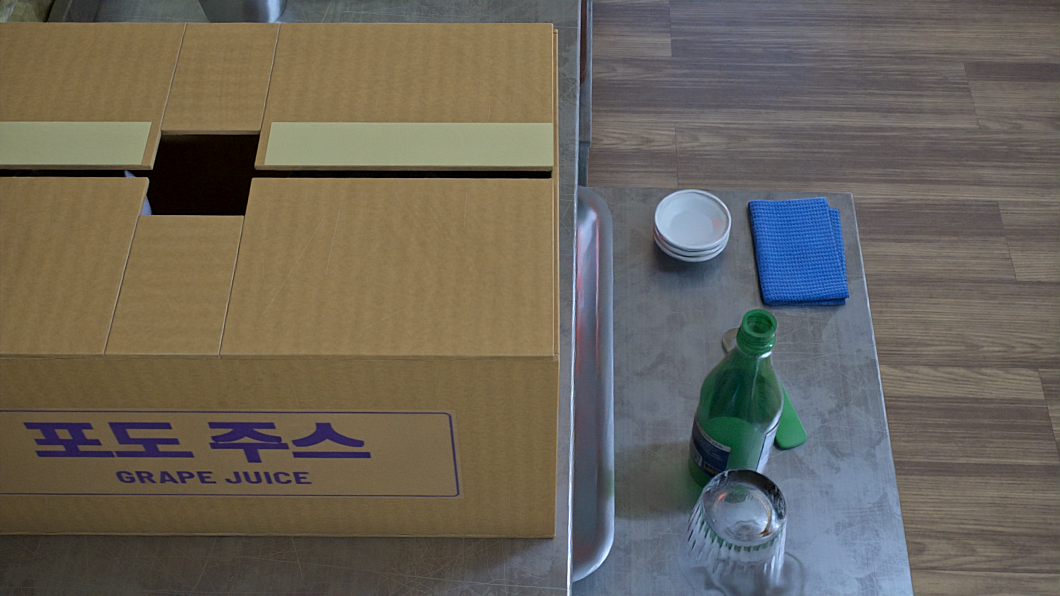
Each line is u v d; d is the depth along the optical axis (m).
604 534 1.023
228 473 0.509
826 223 1.232
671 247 1.190
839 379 1.136
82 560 0.550
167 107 0.513
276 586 0.542
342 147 0.499
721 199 1.262
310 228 0.475
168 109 0.512
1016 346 2.179
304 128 0.505
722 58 2.606
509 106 0.512
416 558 0.550
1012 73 2.575
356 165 0.493
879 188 2.394
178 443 0.490
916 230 2.333
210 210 0.638
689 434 1.103
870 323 1.172
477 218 0.477
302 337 0.445
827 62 2.597
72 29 0.540
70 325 0.449
